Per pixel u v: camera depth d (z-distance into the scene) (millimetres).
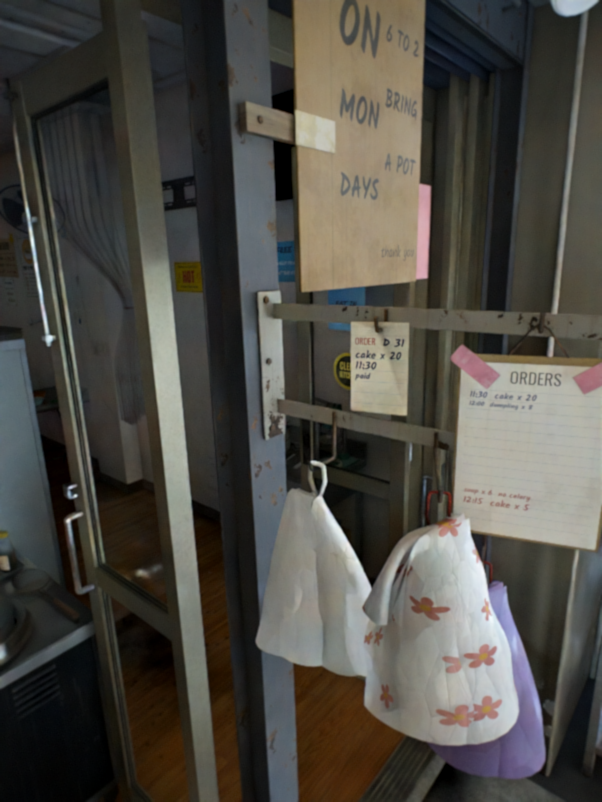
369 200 900
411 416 1899
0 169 4894
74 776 1646
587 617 2017
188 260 3397
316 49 744
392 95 905
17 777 1498
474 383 538
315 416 772
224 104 716
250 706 1018
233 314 799
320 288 834
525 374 517
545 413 519
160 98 3227
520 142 1451
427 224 1076
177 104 3140
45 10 2119
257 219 735
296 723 2129
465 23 1149
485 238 1557
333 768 1936
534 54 1408
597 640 2260
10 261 5199
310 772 1923
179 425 1039
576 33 1337
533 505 547
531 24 1383
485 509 569
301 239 782
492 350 1659
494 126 1483
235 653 965
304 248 790
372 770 1924
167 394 1006
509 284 1556
